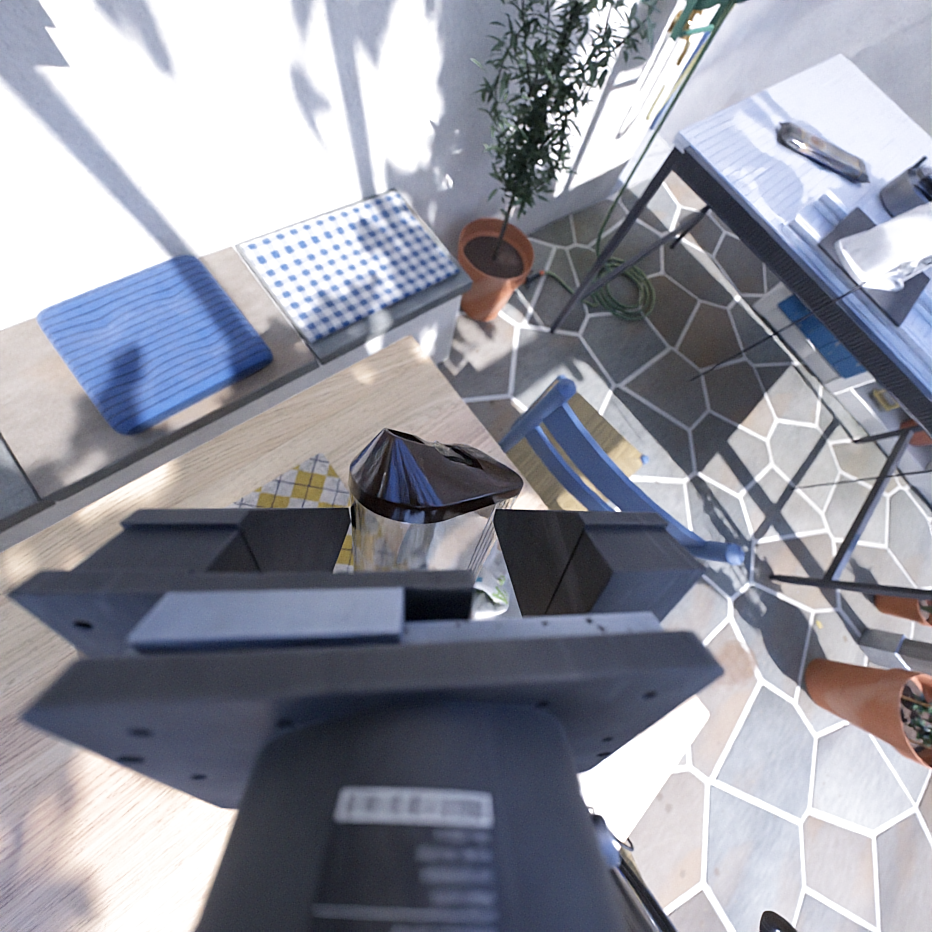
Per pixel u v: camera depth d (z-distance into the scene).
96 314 0.669
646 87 1.291
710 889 1.053
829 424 1.735
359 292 0.835
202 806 0.321
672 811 1.092
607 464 0.408
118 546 0.057
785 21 1.498
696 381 1.617
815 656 1.355
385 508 0.123
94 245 0.649
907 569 1.583
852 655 1.393
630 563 0.065
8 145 0.488
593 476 0.451
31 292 0.645
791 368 1.787
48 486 0.608
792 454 1.624
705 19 1.180
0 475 0.596
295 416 0.439
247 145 0.673
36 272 0.626
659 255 1.804
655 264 1.778
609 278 1.375
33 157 0.512
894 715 1.030
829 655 1.369
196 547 0.058
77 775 0.308
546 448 0.530
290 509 0.087
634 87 1.249
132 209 0.641
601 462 0.415
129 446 0.652
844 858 1.164
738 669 1.269
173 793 0.319
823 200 0.779
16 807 0.294
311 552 0.104
